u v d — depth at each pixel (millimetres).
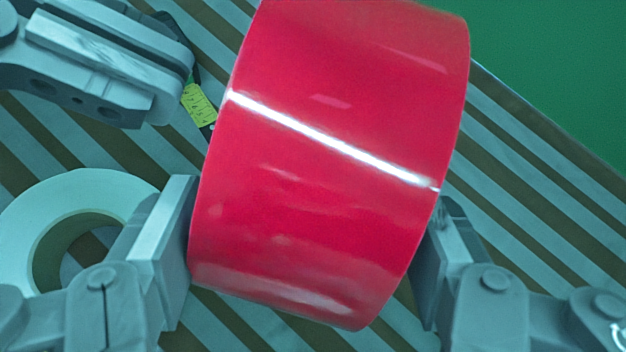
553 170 474
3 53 95
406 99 89
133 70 105
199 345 367
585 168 481
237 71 86
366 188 88
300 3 93
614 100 426
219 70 464
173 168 419
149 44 110
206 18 485
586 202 465
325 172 87
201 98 442
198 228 94
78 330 67
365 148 87
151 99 110
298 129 86
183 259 101
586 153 488
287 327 381
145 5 480
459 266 86
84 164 409
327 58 89
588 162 484
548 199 461
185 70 114
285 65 87
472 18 472
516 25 442
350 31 93
